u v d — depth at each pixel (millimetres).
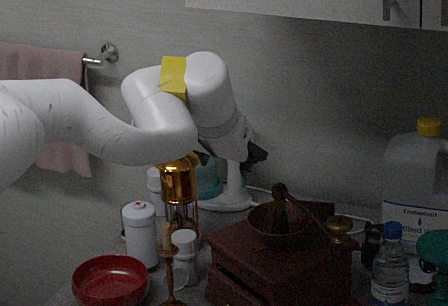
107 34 2107
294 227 1529
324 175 1886
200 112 1236
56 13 2176
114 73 2131
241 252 1490
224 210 1882
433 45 1659
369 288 1559
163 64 1229
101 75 2156
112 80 2141
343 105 1810
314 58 1816
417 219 1608
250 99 1936
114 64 2123
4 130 1015
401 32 1689
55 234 2427
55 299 1650
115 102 2157
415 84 1704
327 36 1784
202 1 1566
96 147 1146
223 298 1519
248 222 1500
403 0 1354
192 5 1581
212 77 1199
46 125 1109
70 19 2157
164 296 1622
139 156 1152
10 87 1103
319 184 1900
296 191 1939
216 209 1888
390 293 1386
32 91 1111
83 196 2319
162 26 2010
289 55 1848
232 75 1944
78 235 2376
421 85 1697
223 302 1522
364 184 1836
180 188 1700
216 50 1948
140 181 2190
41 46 2238
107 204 2279
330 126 1842
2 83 1107
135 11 2040
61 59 2102
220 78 1199
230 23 1906
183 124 1172
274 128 1923
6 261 2586
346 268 1488
